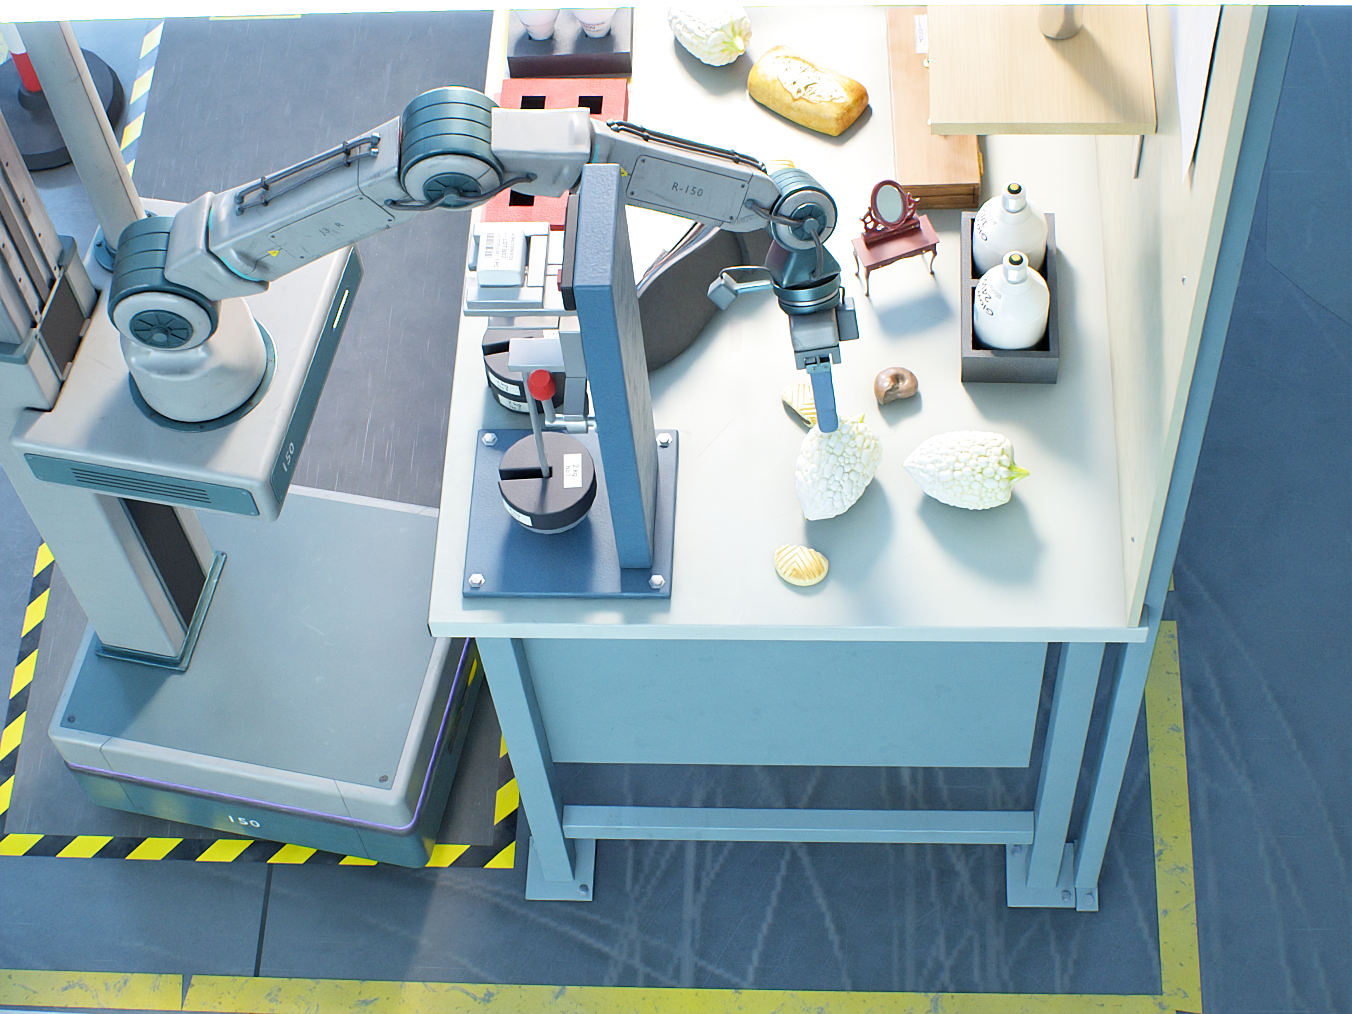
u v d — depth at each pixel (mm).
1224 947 3112
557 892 3217
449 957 3187
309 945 3210
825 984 3130
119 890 3270
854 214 2765
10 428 2683
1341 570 3381
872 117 2836
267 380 2616
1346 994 3066
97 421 2607
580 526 2567
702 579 2537
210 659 3150
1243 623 3350
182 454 2577
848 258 2734
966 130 2234
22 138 3921
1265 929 3120
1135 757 3260
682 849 3242
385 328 3711
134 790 3203
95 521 2839
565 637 2546
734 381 2660
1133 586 2409
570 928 3196
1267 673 3308
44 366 2592
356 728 3084
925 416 2619
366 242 3799
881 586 2516
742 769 3295
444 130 2254
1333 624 3338
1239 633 3343
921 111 2776
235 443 2579
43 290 2563
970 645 2669
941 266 2719
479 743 3339
